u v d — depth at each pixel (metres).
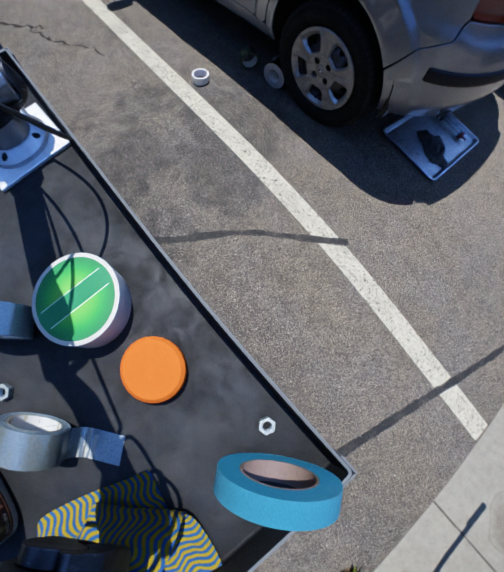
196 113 1.464
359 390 1.138
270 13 1.166
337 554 0.954
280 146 1.437
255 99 1.522
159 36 1.637
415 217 1.387
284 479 0.296
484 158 1.559
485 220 1.427
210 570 0.285
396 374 1.165
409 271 1.301
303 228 1.316
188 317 0.368
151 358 0.327
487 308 1.282
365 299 1.246
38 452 0.252
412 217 1.385
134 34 1.631
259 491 0.218
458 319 1.254
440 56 0.850
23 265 0.369
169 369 0.325
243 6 1.281
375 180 1.428
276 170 1.393
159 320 0.364
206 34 1.668
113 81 1.501
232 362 0.357
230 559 0.286
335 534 0.975
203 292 1.204
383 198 1.401
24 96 0.343
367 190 1.405
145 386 0.318
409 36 0.835
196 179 1.347
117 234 0.391
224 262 1.245
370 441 1.083
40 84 1.469
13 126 0.364
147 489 0.306
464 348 1.218
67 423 0.311
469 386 1.170
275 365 1.145
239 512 0.214
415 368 1.177
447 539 0.983
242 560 0.271
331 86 1.249
